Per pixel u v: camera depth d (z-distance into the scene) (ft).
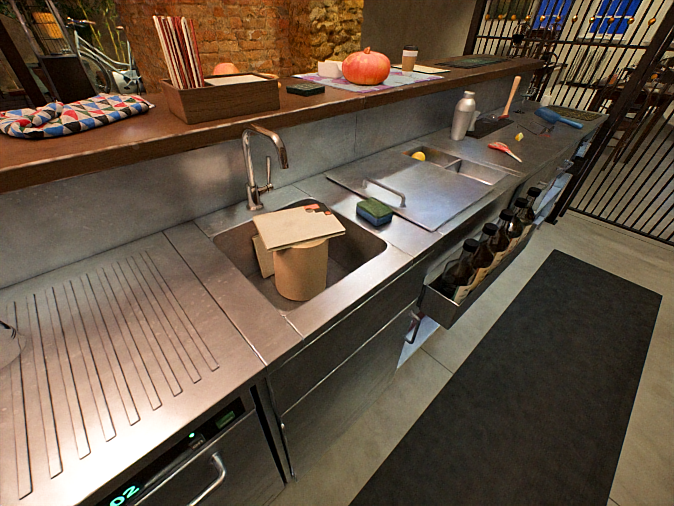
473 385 4.420
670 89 10.023
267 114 2.563
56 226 2.006
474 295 2.912
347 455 3.702
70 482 1.175
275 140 2.019
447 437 3.866
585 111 6.022
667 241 6.484
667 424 4.057
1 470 1.201
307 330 1.757
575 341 5.056
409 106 4.020
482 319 5.401
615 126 6.308
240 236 2.684
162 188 2.354
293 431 2.348
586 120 5.473
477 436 3.882
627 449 3.812
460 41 19.227
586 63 22.678
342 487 3.452
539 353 4.862
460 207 2.853
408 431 3.927
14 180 1.674
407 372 4.575
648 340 5.107
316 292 2.783
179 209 2.532
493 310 5.571
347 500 3.360
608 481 3.538
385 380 3.722
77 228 2.094
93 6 18.953
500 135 4.704
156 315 1.822
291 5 8.300
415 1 15.011
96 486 1.167
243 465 2.124
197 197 2.590
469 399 4.254
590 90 22.810
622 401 4.273
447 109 4.733
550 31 20.384
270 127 2.610
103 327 1.737
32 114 2.242
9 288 1.973
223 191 2.733
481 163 3.797
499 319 5.402
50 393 1.444
